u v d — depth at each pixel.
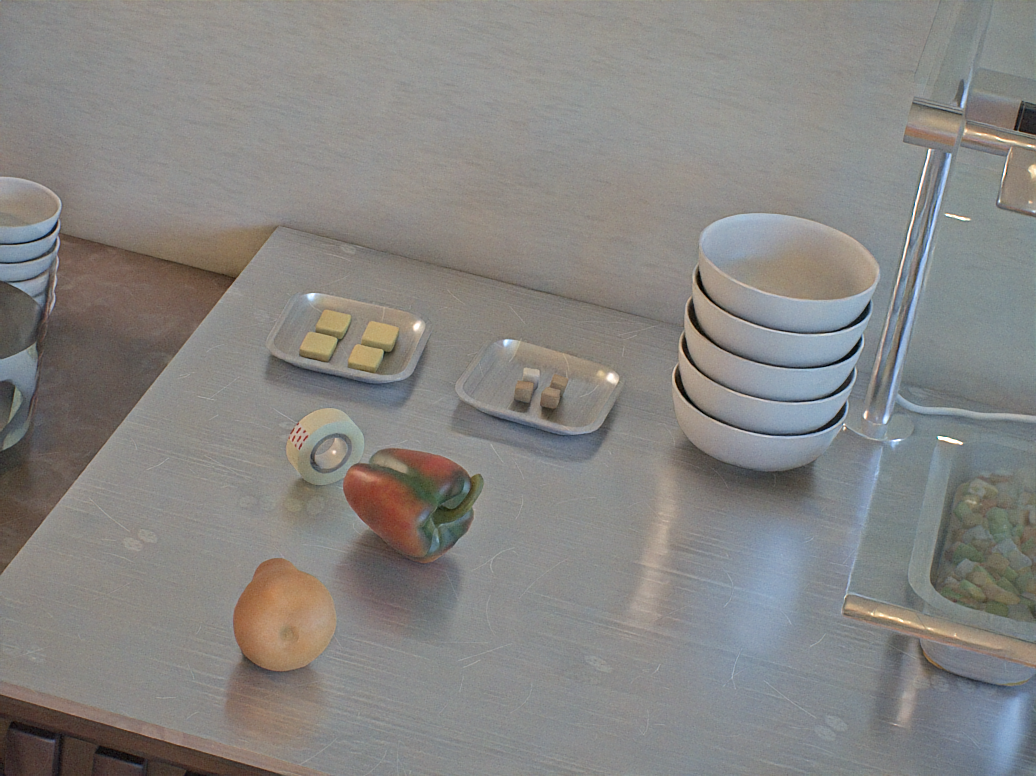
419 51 2.268
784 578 2.007
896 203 2.221
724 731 1.837
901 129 2.191
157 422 2.071
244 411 2.102
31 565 1.889
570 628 1.915
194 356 2.163
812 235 2.137
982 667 1.914
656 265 2.302
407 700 1.817
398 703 1.813
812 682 1.900
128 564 1.906
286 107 2.323
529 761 1.779
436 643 1.877
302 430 2.004
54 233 2.224
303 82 2.308
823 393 2.079
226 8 2.295
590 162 2.274
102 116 2.374
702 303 2.066
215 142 2.357
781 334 2.033
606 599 1.952
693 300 2.089
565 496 2.062
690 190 2.263
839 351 2.062
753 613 1.963
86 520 1.945
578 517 2.039
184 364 2.150
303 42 2.291
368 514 1.936
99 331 2.294
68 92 2.371
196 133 2.357
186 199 2.390
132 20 2.323
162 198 2.396
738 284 2.028
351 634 1.872
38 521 2.041
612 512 2.052
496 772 1.764
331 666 1.837
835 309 2.030
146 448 2.037
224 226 2.393
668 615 1.945
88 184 2.409
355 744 1.769
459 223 2.332
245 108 2.334
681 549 2.022
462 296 2.310
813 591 1.998
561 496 2.061
